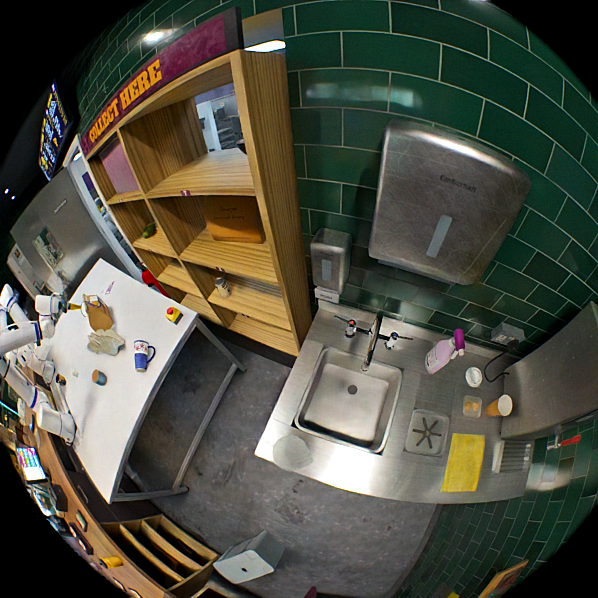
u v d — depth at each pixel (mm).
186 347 1875
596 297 269
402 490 536
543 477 298
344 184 504
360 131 374
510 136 216
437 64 177
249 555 612
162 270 1325
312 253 617
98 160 537
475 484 467
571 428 271
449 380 765
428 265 446
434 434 654
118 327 971
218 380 1691
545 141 160
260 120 331
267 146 392
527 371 553
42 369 570
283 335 1397
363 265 712
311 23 165
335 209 578
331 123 379
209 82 336
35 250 657
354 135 387
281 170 483
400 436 662
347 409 889
